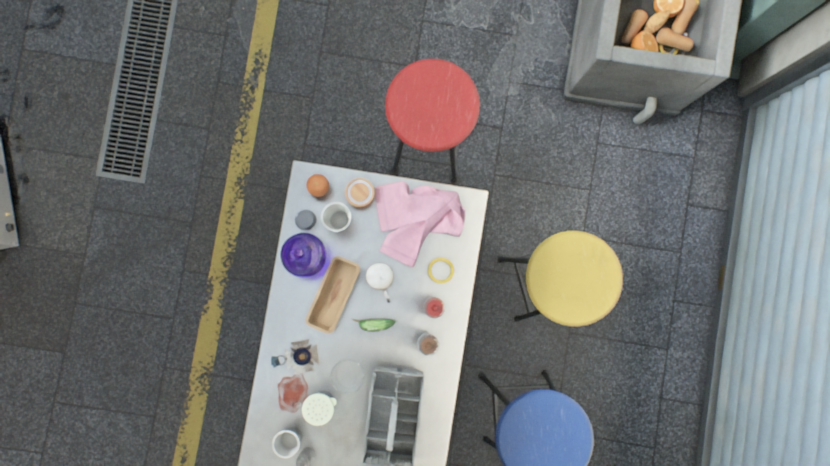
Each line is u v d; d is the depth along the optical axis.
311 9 3.151
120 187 3.102
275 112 3.122
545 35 3.141
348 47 3.140
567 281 2.396
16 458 3.029
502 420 2.364
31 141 3.116
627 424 3.031
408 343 2.082
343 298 2.085
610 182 3.099
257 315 3.065
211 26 3.147
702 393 3.039
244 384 3.046
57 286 3.075
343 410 2.070
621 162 3.104
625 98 3.011
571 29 3.143
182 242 3.086
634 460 3.022
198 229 3.089
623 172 3.101
